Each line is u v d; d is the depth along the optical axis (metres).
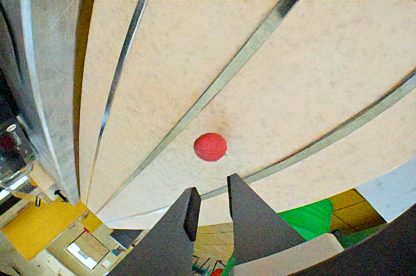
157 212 0.323
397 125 0.090
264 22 0.107
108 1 0.163
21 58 0.166
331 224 1.245
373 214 1.021
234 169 0.169
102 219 0.953
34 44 0.149
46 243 1.779
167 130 0.192
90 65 0.218
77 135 0.422
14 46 0.168
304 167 0.133
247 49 0.118
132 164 0.275
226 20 0.120
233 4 0.114
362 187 0.242
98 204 0.686
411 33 0.074
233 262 0.916
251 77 0.126
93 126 0.291
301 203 0.148
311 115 0.116
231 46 0.125
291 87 0.116
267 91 0.125
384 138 0.096
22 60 0.167
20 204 1.818
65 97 0.243
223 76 0.133
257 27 0.111
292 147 0.131
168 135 0.190
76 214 2.289
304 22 0.099
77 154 0.511
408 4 0.070
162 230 0.062
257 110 0.134
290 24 0.103
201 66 0.142
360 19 0.085
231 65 0.127
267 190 0.161
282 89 0.119
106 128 0.266
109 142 0.284
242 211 0.060
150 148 0.225
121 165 0.302
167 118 0.184
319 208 1.082
